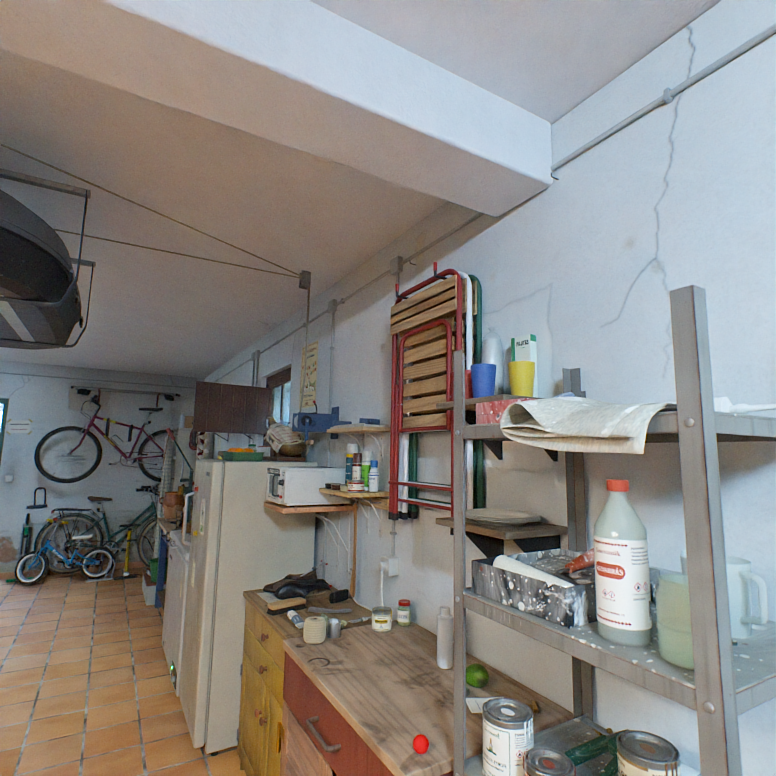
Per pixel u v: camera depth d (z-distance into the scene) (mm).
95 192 1921
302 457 2845
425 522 1870
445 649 1443
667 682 641
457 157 1319
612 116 1288
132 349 4934
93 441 5755
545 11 1105
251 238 2304
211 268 2695
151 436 6043
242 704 2269
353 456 2255
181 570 3068
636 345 1171
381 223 2130
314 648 1578
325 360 2916
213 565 2432
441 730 1122
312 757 1363
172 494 4675
